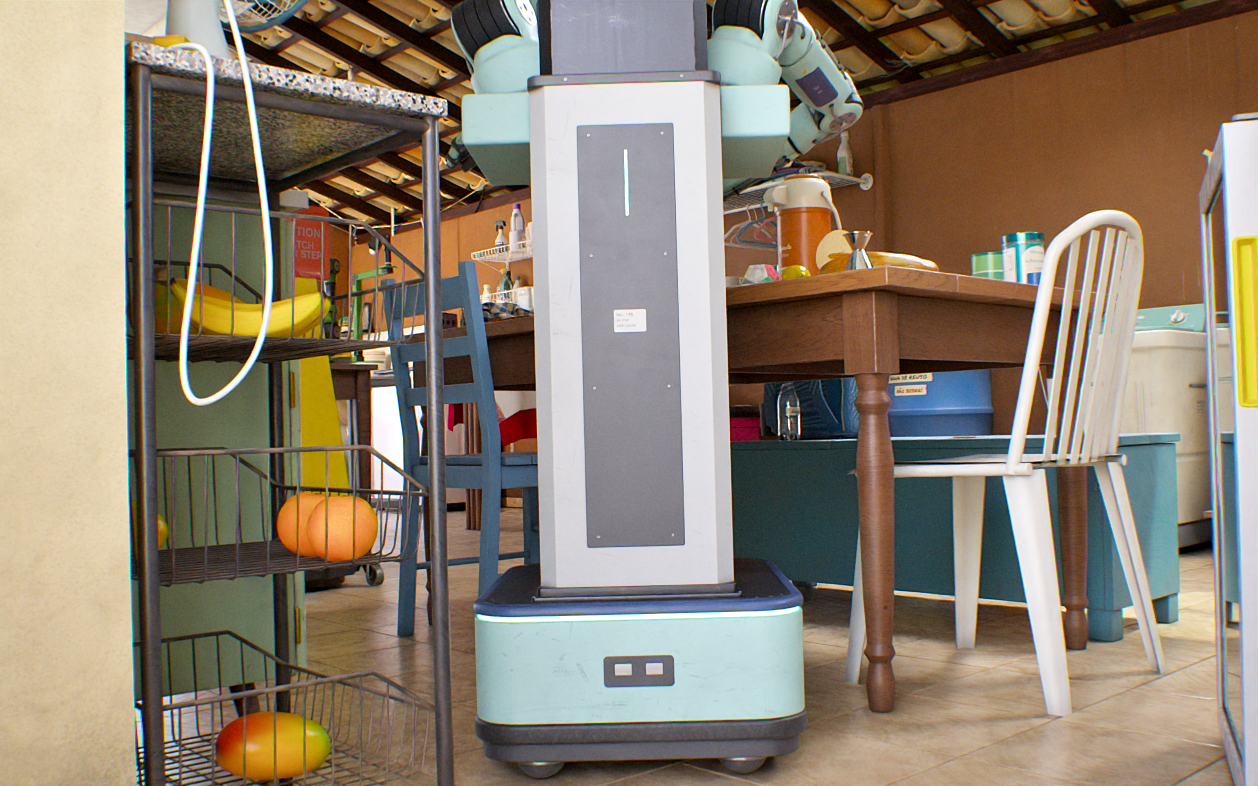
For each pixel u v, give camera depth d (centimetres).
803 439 345.4
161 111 124.3
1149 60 464.6
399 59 660.8
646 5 173.4
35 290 99.9
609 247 171.0
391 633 299.3
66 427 101.3
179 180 150.8
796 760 176.6
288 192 165.7
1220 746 175.4
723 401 172.2
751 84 193.7
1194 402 419.2
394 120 126.7
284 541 133.7
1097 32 487.1
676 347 170.5
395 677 244.9
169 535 154.1
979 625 287.7
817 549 322.1
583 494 170.5
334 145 141.9
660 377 170.5
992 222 518.1
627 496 170.2
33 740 98.5
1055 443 256.2
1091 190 483.7
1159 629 273.6
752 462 339.7
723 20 198.1
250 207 163.2
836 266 217.9
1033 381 203.8
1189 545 418.0
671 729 165.2
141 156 108.1
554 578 170.6
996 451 281.4
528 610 166.0
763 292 217.6
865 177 568.4
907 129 550.8
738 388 631.9
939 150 538.0
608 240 171.0
